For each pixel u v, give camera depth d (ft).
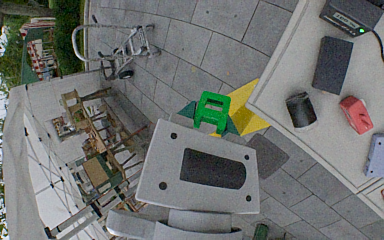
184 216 0.270
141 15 4.978
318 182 3.089
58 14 7.499
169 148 0.352
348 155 0.926
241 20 3.017
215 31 3.560
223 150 0.419
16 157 2.546
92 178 4.177
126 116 9.109
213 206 0.309
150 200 0.264
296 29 0.920
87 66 11.760
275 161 3.845
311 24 0.817
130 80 7.186
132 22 5.480
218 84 4.178
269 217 4.706
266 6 2.502
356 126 0.696
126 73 6.221
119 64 5.814
